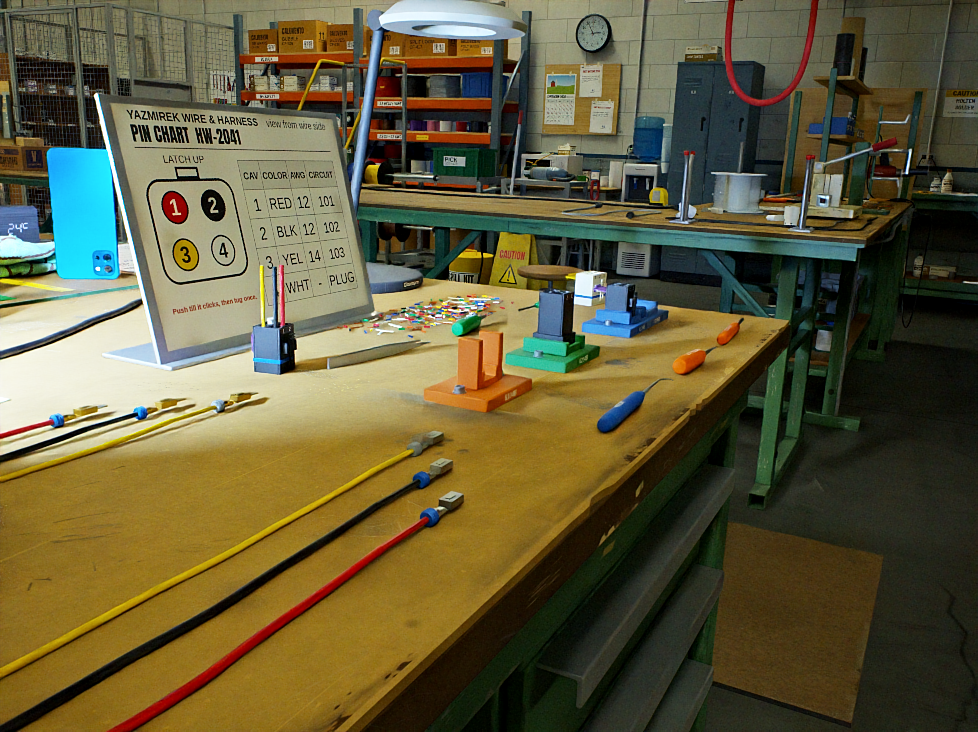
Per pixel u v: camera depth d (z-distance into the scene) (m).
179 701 0.289
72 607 0.344
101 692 0.292
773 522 2.610
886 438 3.444
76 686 0.289
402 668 0.311
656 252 7.710
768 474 2.758
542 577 0.412
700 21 7.351
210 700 0.290
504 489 0.478
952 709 1.744
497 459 0.524
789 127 4.998
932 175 6.776
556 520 0.441
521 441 0.558
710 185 7.110
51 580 0.364
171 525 0.419
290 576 0.374
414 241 8.548
